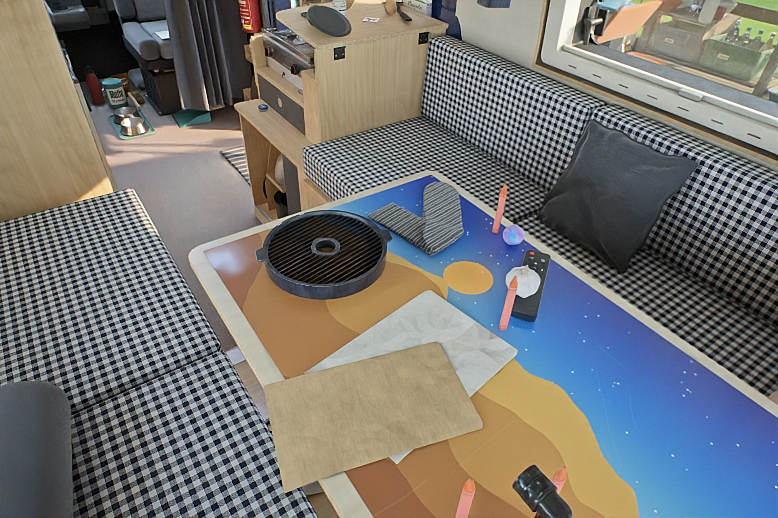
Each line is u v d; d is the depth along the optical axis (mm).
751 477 581
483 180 1539
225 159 3006
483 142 1655
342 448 591
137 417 882
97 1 3636
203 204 2635
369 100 1740
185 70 3085
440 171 1574
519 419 630
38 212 1342
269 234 857
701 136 1188
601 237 1225
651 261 1260
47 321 1045
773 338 1074
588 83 1396
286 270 802
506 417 632
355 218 908
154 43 3092
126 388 941
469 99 1643
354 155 1635
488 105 1586
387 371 678
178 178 2824
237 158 3005
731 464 593
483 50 1632
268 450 844
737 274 1125
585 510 546
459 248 892
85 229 1288
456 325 748
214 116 3456
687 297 1165
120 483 790
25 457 698
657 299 1157
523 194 1486
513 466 582
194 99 3181
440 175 1088
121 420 877
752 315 1125
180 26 2928
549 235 1333
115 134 3206
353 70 1639
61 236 1263
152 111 3485
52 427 758
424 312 766
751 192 1052
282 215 2389
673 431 624
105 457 823
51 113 1338
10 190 1382
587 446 605
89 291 1115
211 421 880
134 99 3537
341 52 1577
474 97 1622
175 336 1027
